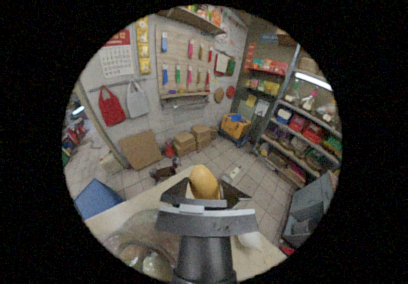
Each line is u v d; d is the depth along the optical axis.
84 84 0.355
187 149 1.504
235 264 0.148
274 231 0.670
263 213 0.865
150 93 0.851
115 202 0.566
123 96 0.673
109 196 0.580
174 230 0.053
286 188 1.125
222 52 0.947
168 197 0.078
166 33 0.493
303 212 0.599
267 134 1.402
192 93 1.079
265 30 0.712
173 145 1.541
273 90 1.078
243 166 1.474
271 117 1.215
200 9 0.382
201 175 0.155
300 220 0.629
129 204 0.259
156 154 1.308
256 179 1.276
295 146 1.057
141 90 0.738
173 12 0.344
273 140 1.348
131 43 0.419
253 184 1.207
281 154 1.358
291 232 0.573
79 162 0.995
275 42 0.738
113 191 0.851
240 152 1.750
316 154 0.876
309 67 0.489
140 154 1.125
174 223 0.058
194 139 1.623
